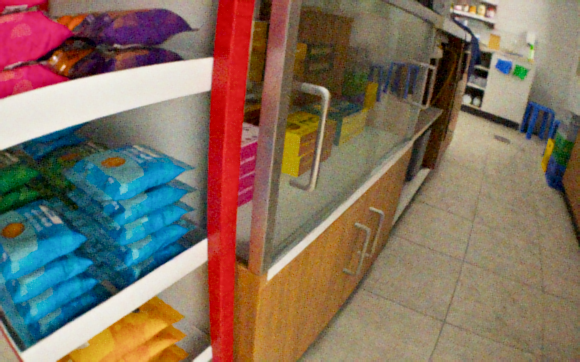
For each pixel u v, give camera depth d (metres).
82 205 0.357
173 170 0.386
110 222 0.339
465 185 2.104
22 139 0.205
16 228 0.280
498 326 1.045
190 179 0.457
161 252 0.421
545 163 2.625
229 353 0.556
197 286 0.535
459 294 1.198
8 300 0.247
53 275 0.285
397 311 1.110
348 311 1.098
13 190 0.336
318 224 0.595
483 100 4.004
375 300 1.153
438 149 1.917
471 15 3.918
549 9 3.444
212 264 0.457
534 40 3.743
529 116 3.869
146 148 0.444
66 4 0.505
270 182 0.411
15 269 0.244
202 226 0.476
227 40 0.331
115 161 0.370
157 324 0.451
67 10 0.508
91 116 0.254
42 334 0.280
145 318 0.448
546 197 2.115
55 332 0.273
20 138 0.204
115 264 0.363
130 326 0.425
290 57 0.358
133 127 0.490
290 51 0.354
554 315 1.079
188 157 0.446
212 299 0.487
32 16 0.201
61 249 0.288
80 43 0.334
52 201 0.354
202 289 0.530
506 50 4.007
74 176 0.357
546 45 3.668
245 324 0.530
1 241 0.258
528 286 1.244
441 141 1.893
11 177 0.320
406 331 1.030
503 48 4.021
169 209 0.406
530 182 2.328
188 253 0.424
